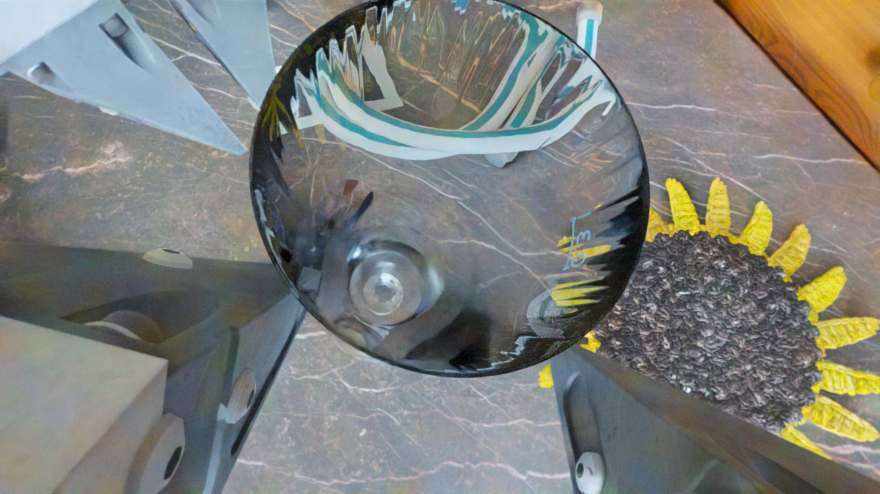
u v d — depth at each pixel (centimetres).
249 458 30.7
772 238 38.2
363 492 30.1
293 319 8.4
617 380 7.6
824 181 40.5
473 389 32.8
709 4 48.5
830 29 47.3
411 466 30.8
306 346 33.6
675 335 34.3
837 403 32.9
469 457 31.1
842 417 32.5
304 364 33.1
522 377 33.2
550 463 31.1
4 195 37.5
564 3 47.9
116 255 6.1
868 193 40.1
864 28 44.7
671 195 39.0
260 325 5.5
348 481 30.3
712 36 46.8
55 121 40.4
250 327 5.1
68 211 37.1
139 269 5.7
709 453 5.2
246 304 5.6
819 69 49.6
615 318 34.6
